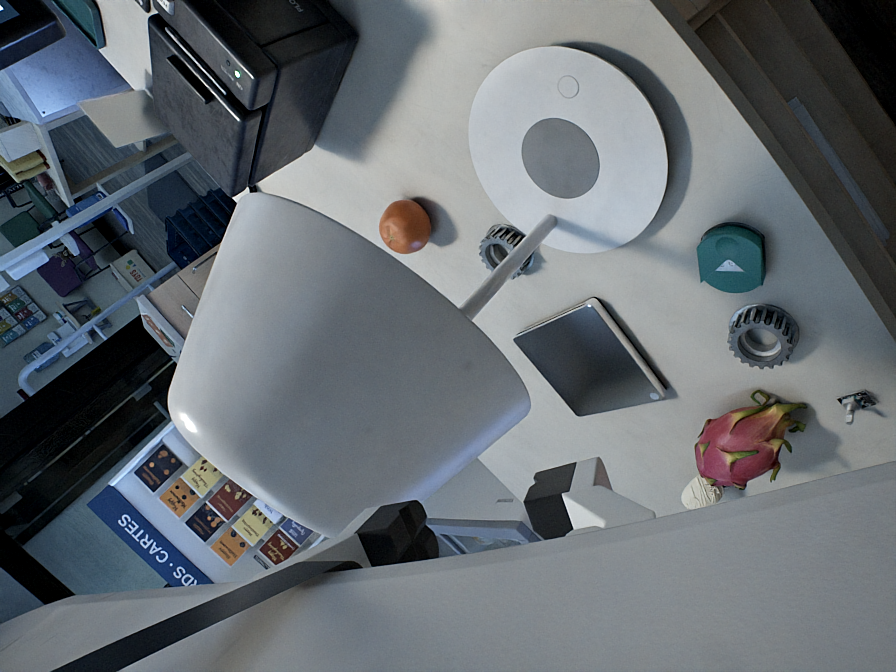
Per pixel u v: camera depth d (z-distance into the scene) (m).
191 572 1.892
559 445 0.738
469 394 0.210
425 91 0.467
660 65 0.330
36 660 0.072
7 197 4.373
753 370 0.449
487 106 0.420
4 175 4.601
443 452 0.220
